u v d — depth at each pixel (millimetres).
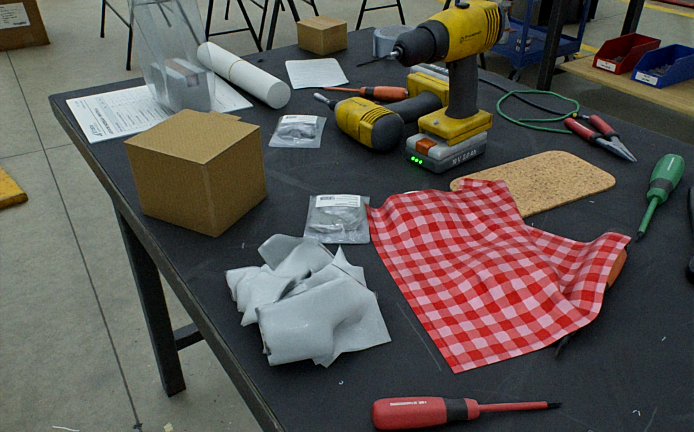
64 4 5031
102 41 4232
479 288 671
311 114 1108
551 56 3042
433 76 1058
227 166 765
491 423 539
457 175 906
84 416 1592
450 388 571
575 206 827
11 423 1586
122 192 887
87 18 4699
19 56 3973
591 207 823
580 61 3122
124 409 1605
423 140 915
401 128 961
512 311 651
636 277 700
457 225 781
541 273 669
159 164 763
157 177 778
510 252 709
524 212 810
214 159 738
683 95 2715
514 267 684
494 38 864
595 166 916
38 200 2493
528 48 3422
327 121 1081
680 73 2803
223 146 760
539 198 838
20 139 2966
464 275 692
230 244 772
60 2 5081
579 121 1048
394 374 586
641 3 3181
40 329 1866
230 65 1206
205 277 717
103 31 4286
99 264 2126
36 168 2721
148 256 1385
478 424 538
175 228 806
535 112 1085
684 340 619
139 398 1632
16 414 1609
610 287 687
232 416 1572
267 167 942
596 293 641
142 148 764
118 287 2018
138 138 783
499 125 1046
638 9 3192
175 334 1575
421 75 1064
